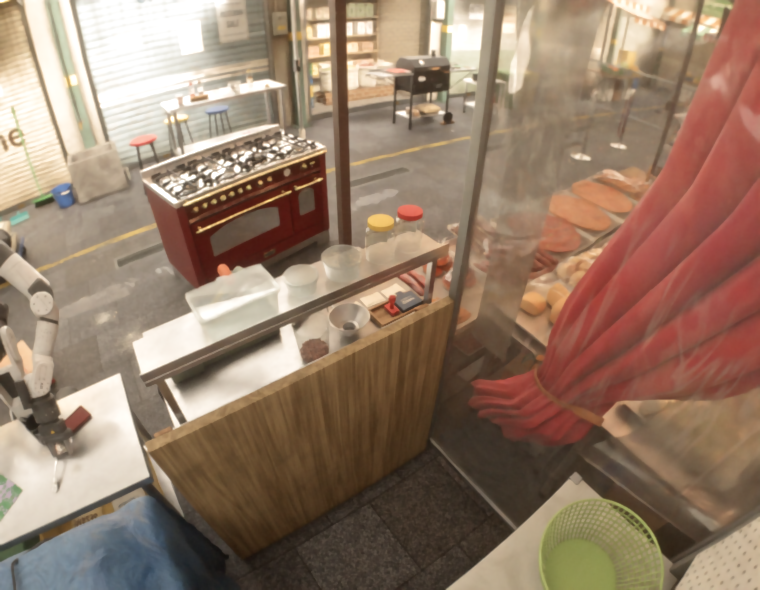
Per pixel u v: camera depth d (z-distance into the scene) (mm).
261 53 5175
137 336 2617
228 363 1347
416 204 3994
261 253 2989
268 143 3032
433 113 6016
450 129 5920
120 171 4349
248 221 2767
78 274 3180
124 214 3990
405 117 5864
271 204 2839
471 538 1662
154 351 1008
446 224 3702
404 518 1746
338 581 1528
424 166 4748
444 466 1945
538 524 901
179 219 2363
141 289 3008
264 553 1610
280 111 5819
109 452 1180
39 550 693
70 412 1287
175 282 3070
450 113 6065
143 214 3965
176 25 4319
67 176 4552
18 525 948
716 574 533
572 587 770
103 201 4278
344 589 1502
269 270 3172
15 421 1234
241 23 4763
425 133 5733
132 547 824
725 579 488
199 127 5299
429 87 5591
